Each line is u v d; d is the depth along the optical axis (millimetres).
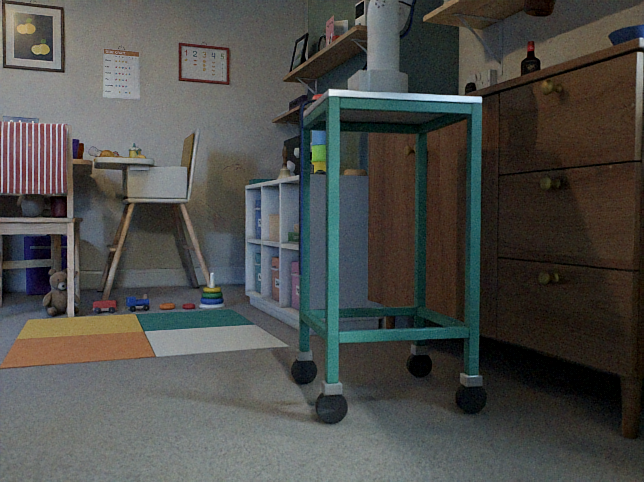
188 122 3982
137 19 3848
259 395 1548
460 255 1719
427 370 1728
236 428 1306
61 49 3682
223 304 3065
